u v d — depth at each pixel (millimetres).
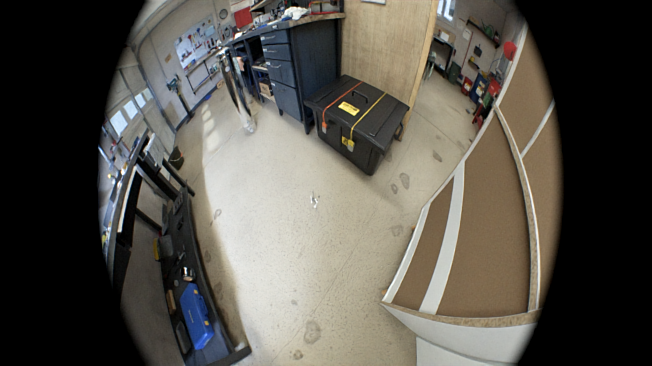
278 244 897
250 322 634
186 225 749
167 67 1089
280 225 961
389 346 558
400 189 1057
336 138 1100
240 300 697
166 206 1015
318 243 899
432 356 295
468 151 392
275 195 1074
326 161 1208
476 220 228
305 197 1058
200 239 877
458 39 1770
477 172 293
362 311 688
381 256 838
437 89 2075
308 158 1232
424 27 538
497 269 97
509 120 134
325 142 1306
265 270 811
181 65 1440
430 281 326
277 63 948
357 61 1112
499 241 117
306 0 903
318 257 857
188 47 1367
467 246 227
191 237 706
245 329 604
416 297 349
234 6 1751
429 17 464
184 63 1487
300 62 905
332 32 949
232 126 1601
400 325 613
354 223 953
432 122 1493
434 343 326
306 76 1027
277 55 882
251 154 1303
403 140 1314
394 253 838
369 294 734
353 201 1029
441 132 1406
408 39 681
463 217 304
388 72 976
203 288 551
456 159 1198
